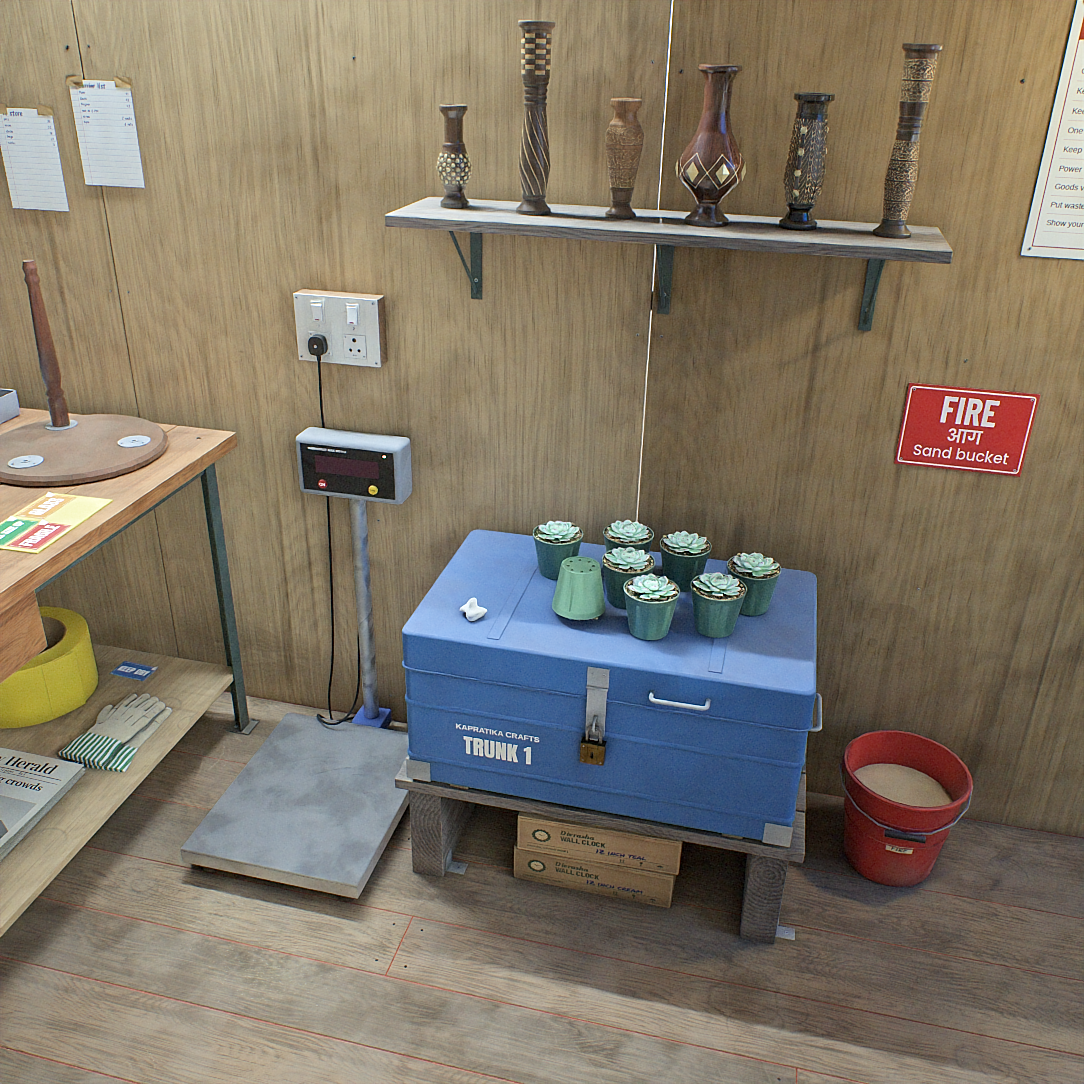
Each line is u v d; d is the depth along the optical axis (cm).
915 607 217.6
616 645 187.2
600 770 193.0
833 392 202.0
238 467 243.7
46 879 191.7
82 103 213.1
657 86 185.5
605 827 206.9
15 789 208.8
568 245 201.9
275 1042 181.3
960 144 177.8
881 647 223.6
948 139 177.9
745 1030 185.5
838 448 206.6
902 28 172.4
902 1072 178.5
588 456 220.6
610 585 197.4
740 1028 185.9
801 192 174.7
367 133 201.8
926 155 179.8
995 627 215.2
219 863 211.9
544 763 195.5
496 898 212.7
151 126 211.8
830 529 214.6
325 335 217.7
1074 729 221.1
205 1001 188.6
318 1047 180.6
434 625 192.2
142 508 199.5
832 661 228.0
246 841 215.3
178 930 203.3
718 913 210.3
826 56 176.9
